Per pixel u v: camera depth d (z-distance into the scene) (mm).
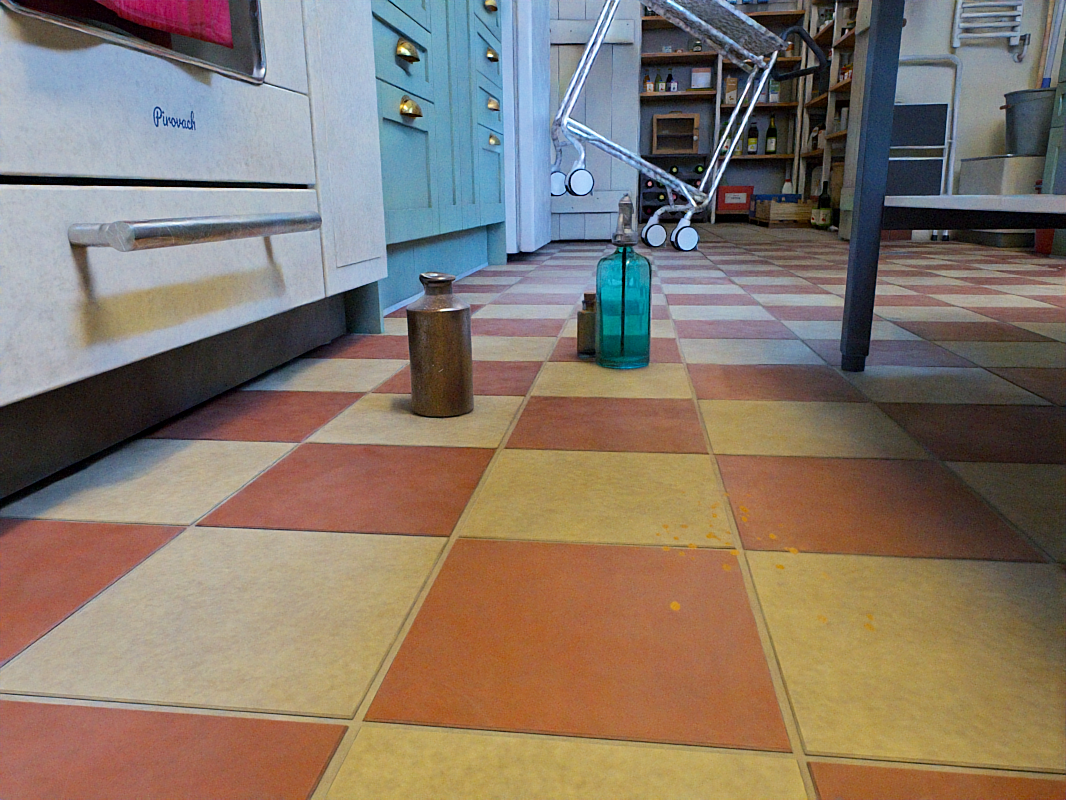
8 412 598
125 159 623
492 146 2388
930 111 3509
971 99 3576
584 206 3822
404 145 1503
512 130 2643
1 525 576
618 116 3737
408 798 309
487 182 2360
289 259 925
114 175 611
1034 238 3179
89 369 587
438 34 1743
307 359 1157
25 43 519
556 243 3863
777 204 5401
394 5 1411
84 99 576
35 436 626
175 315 696
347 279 1114
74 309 570
